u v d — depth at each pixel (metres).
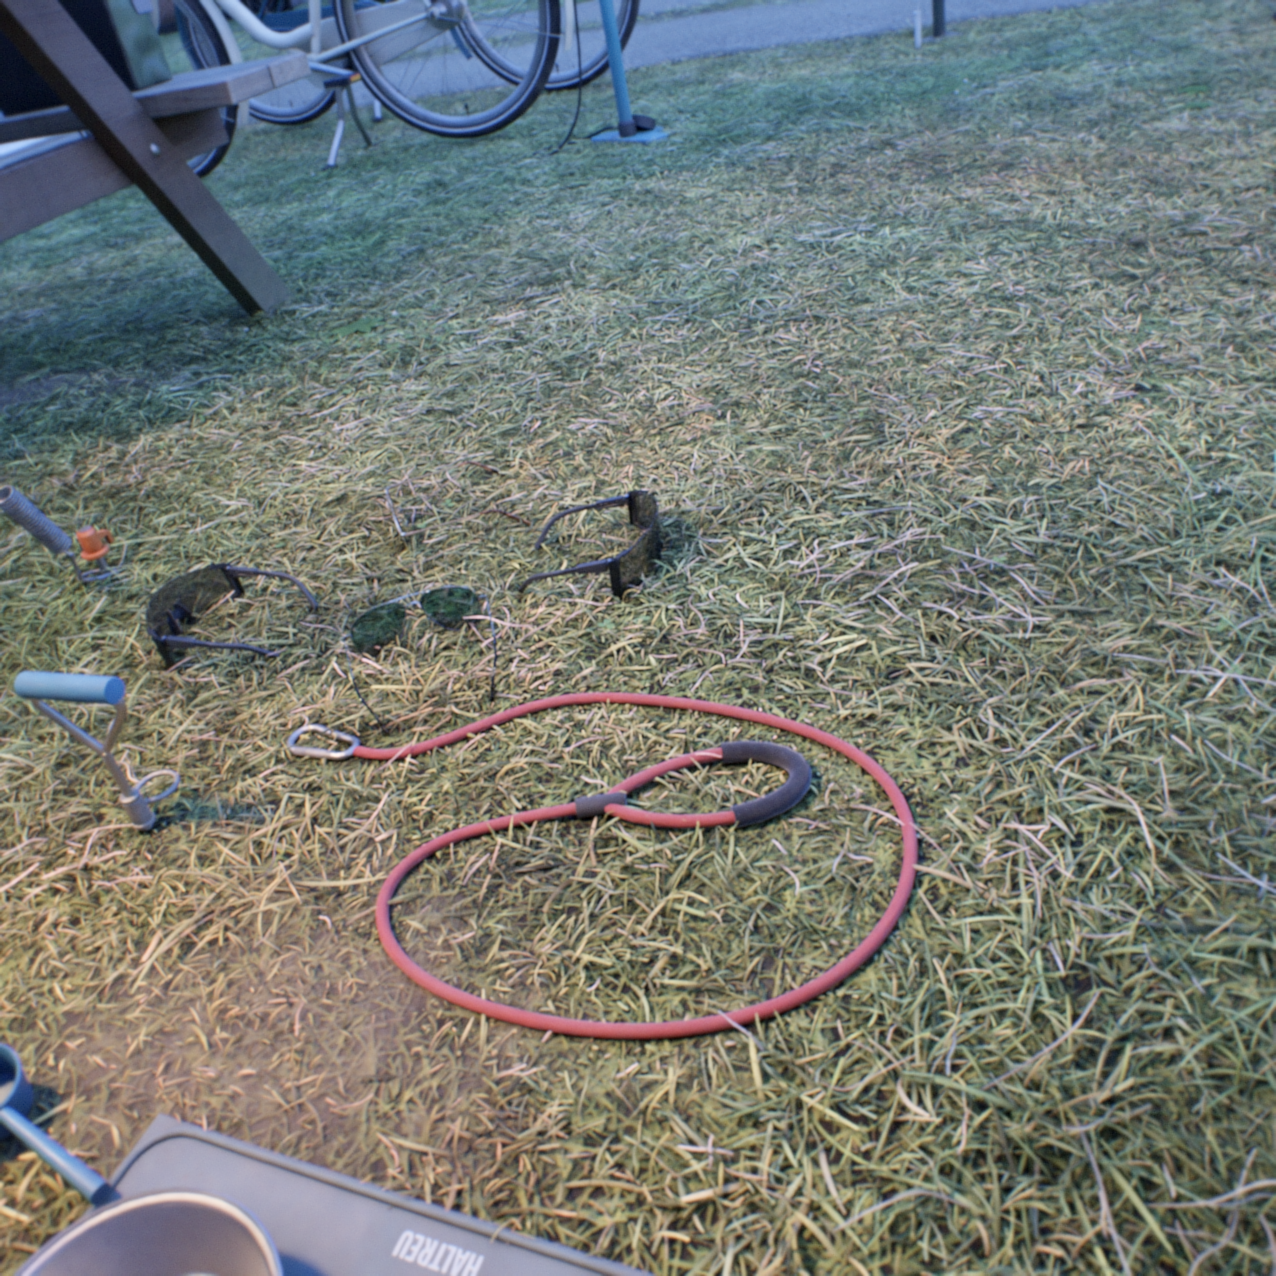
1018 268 1.676
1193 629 0.910
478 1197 0.617
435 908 0.805
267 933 0.810
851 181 2.268
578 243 2.144
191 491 1.502
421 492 1.387
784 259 1.861
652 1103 0.631
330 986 0.761
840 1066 0.624
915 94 2.809
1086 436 1.203
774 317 1.685
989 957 0.684
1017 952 0.689
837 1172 0.594
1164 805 0.766
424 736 0.975
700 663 0.994
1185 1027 0.612
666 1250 0.574
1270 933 0.664
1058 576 1.010
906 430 1.285
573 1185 0.611
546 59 3.125
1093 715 0.852
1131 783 0.785
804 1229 0.572
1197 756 0.787
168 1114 0.696
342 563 1.267
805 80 3.273
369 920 0.806
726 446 1.312
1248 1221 0.536
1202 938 0.673
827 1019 0.674
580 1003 0.715
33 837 0.945
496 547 1.234
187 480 1.541
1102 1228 0.537
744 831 0.815
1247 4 3.219
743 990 0.701
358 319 2.050
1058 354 1.405
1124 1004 0.646
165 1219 0.590
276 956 0.792
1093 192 1.922
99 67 1.730
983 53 3.194
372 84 3.315
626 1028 0.683
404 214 2.702
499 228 2.437
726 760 0.872
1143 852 0.735
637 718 0.945
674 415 1.440
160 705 1.088
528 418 1.492
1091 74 2.703
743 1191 0.592
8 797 1.005
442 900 0.810
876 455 1.262
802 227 2.015
